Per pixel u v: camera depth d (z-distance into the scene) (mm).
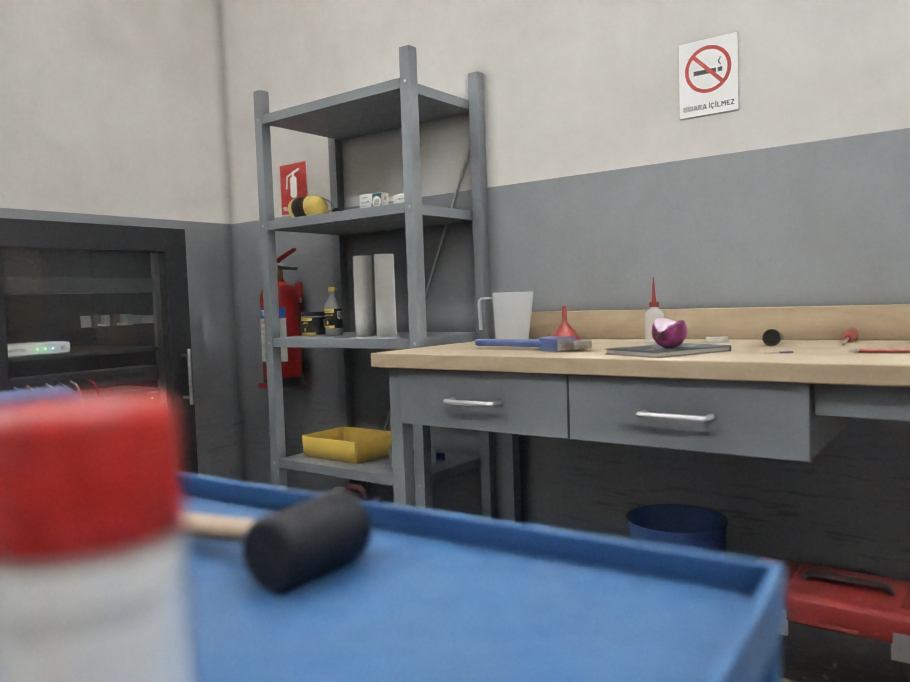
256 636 466
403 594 524
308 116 2315
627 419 1466
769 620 448
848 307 1724
